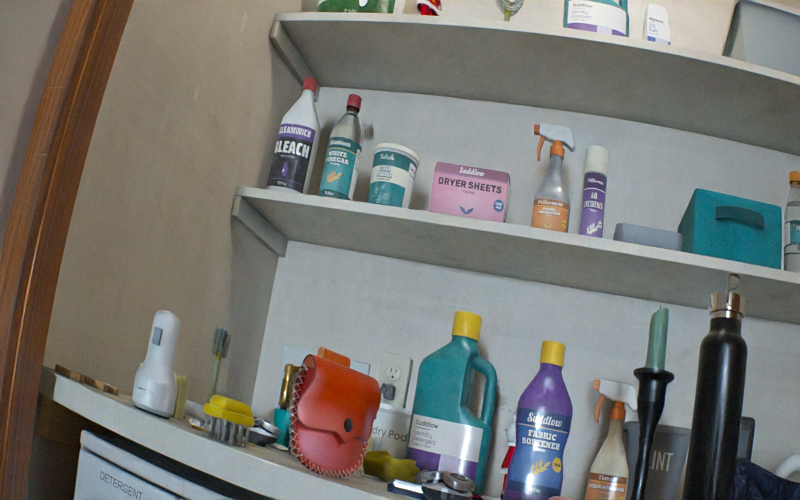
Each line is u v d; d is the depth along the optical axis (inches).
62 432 36.37
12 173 31.87
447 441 47.29
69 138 33.06
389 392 58.49
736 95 51.02
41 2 31.98
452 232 53.22
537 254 53.01
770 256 45.03
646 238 47.94
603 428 55.38
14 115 31.40
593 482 45.47
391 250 62.10
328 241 64.49
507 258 55.88
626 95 57.40
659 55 50.28
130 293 44.68
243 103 57.59
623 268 50.81
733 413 27.89
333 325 64.37
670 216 58.09
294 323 65.50
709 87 51.60
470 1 69.12
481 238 52.83
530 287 60.21
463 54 59.05
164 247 48.42
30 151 32.32
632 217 59.10
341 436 31.02
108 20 34.83
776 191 55.43
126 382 44.80
